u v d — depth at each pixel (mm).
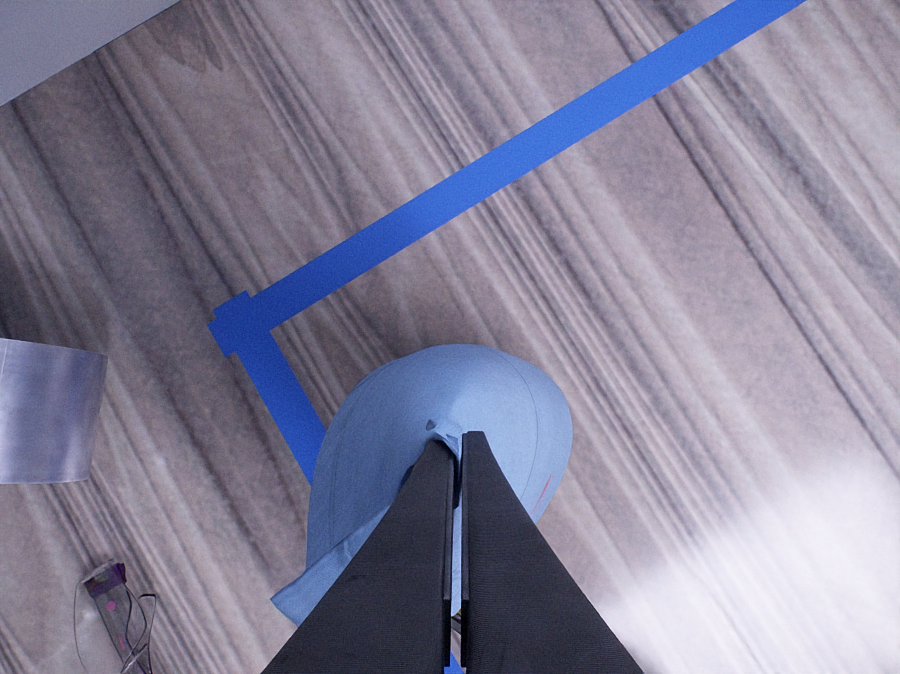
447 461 161
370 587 125
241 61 612
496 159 589
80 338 589
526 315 571
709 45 592
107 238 599
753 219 571
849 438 546
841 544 537
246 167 600
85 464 512
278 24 615
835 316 558
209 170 601
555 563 131
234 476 567
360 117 600
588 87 593
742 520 542
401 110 599
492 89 597
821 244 566
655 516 546
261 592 555
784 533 540
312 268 586
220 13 619
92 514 570
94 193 604
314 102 604
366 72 605
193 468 570
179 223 597
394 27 609
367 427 269
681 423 554
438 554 133
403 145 595
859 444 545
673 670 532
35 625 561
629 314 567
